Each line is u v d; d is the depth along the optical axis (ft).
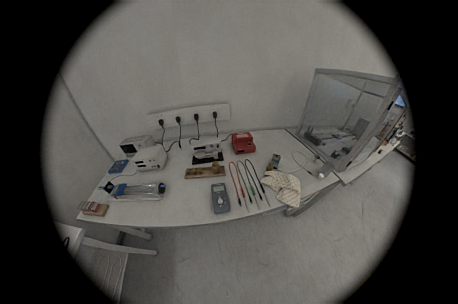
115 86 1.660
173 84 2.088
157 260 2.142
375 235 1.756
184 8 1.087
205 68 2.018
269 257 2.331
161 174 1.906
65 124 1.193
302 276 1.711
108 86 1.588
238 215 1.319
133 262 1.904
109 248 1.040
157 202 1.426
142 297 1.208
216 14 1.277
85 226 1.336
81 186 1.547
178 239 2.781
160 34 1.318
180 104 2.444
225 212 1.359
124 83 1.705
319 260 1.927
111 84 1.592
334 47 1.757
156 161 1.843
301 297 1.275
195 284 1.771
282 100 2.862
